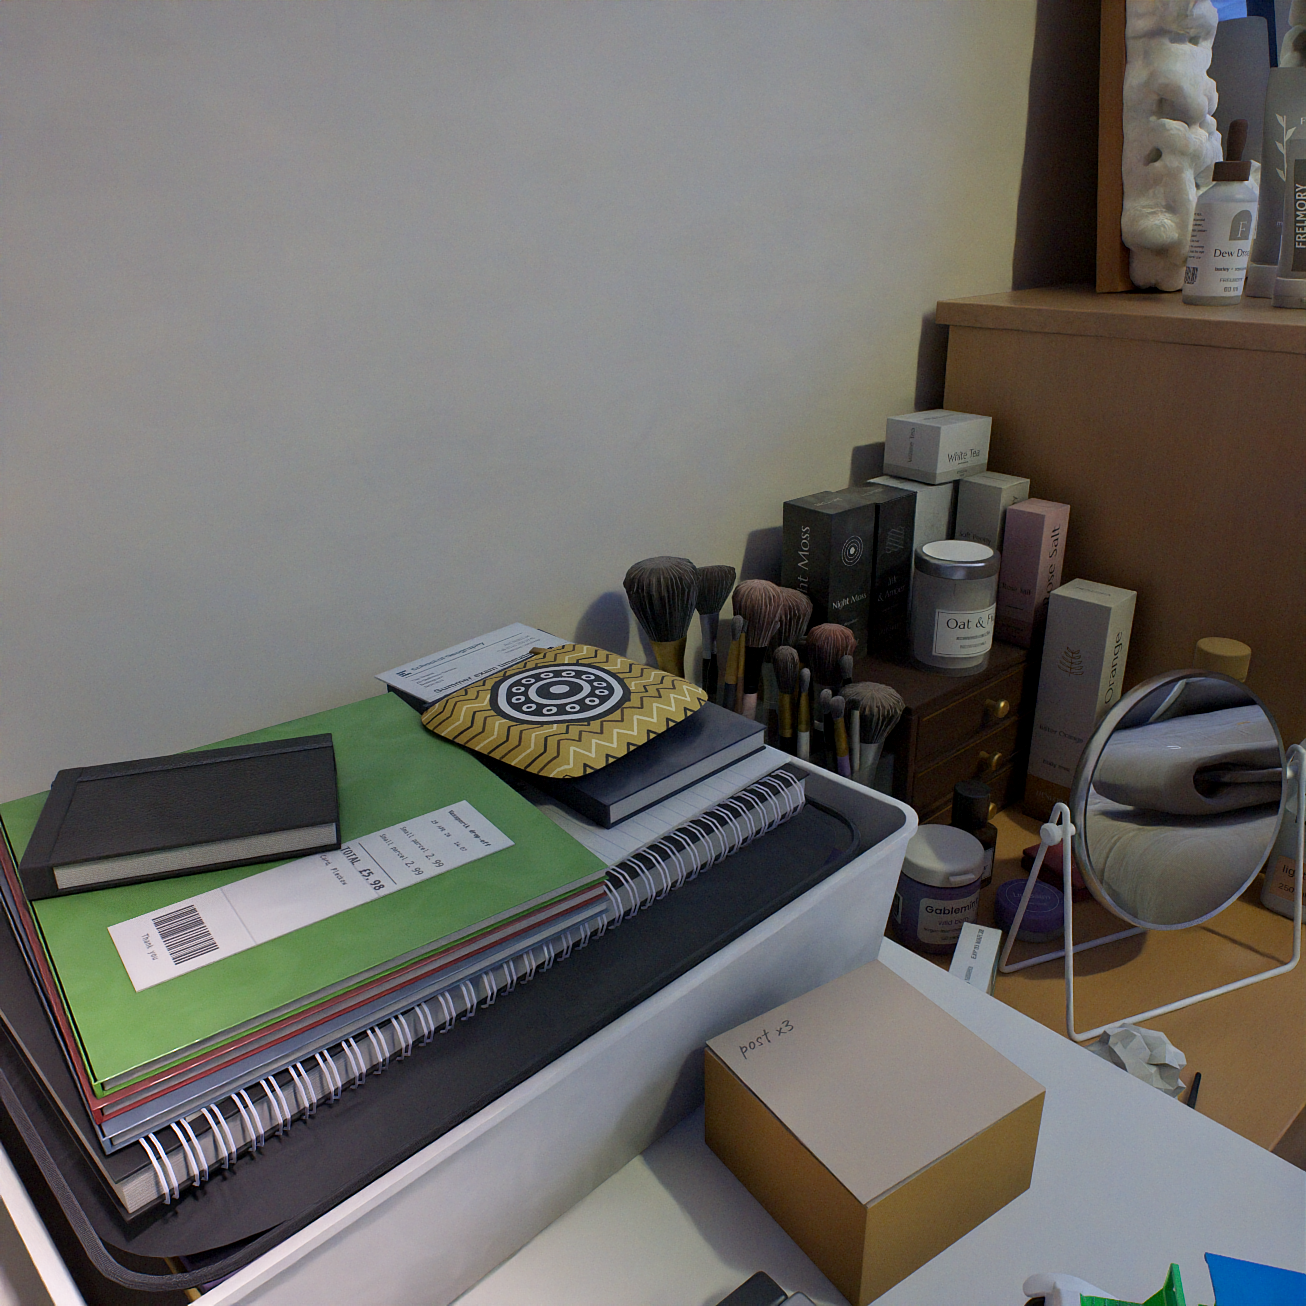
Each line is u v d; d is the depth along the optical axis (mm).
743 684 698
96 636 514
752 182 707
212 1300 289
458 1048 368
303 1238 307
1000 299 849
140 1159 304
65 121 447
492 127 575
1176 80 791
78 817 407
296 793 421
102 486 497
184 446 516
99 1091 306
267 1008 332
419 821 427
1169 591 783
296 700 593
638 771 473
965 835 709
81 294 469
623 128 630
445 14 541
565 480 674
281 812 408
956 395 870
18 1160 432
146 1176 306
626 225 650
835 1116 387
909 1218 371
